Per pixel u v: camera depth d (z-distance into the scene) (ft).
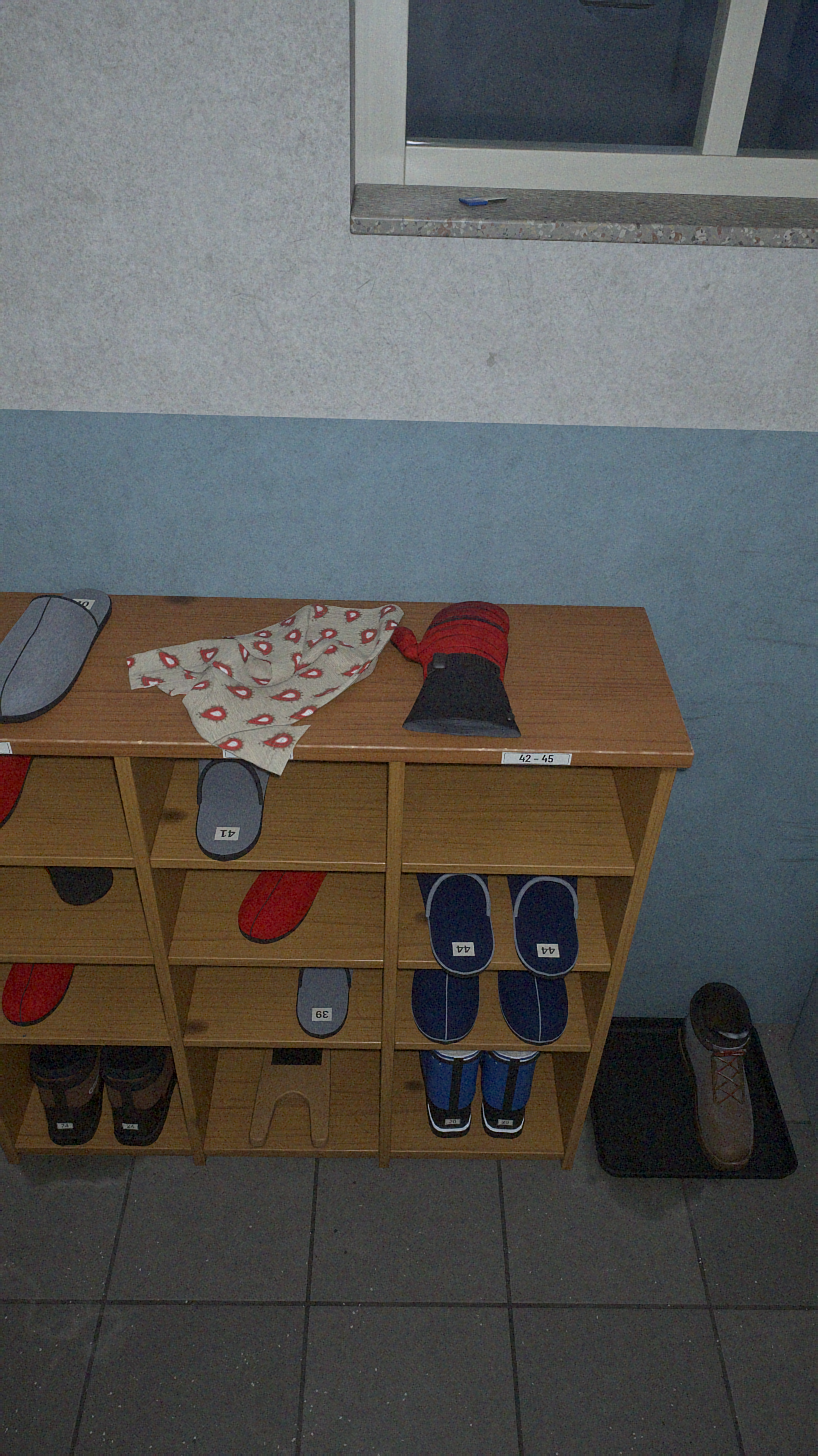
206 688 3.712
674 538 4.181
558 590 4.335
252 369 3.736
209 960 4.397
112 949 4.409
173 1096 5.623
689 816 5.182
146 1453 4.482
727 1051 5.600
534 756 3.628
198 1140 5.323
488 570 4.272
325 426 3.874
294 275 3.531
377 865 4.028
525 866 4.036
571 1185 5.472
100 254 3.486
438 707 3.654
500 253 3.489
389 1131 5.276
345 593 4.340
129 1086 5.102
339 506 4.084
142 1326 4.874
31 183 3.348
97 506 4.079
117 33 3.092
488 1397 4.689
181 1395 4.657
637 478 4.014
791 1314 5.006
